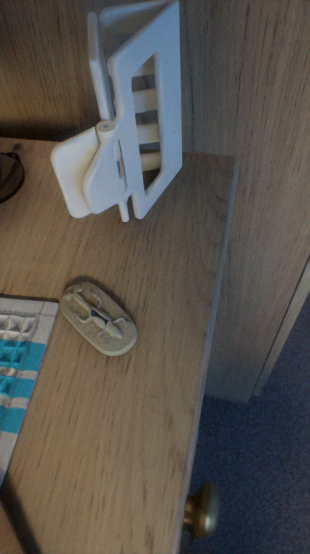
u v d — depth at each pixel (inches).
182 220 9.57
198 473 37.29
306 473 36.49
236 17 11.53
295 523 34.48
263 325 26.22
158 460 6.73
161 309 8.30
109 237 9.48
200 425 39.63
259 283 22.38
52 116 15.99
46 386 7.61
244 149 15.25
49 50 13.67
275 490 35.97
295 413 39.45
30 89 15.16
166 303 8.37
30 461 6.89
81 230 9.68
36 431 7.17
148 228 9.53
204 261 8.87
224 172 10.34
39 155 11.37
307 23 11.25
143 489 6.51
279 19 11.32
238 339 28.72
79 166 7.42
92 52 6.50
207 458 37.92
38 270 9.13
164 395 7.32
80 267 9.08
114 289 8.67
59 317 8.41
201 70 13.07
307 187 16.07
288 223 17.99
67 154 7.08
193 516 10.07
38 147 11.58
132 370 7.64
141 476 6.62
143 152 11.05
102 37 12.89
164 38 7.34
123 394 7.40
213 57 12.63
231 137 14.94
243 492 36.11
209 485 10.21
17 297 8.78
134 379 7.54
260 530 34.42
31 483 6.70
